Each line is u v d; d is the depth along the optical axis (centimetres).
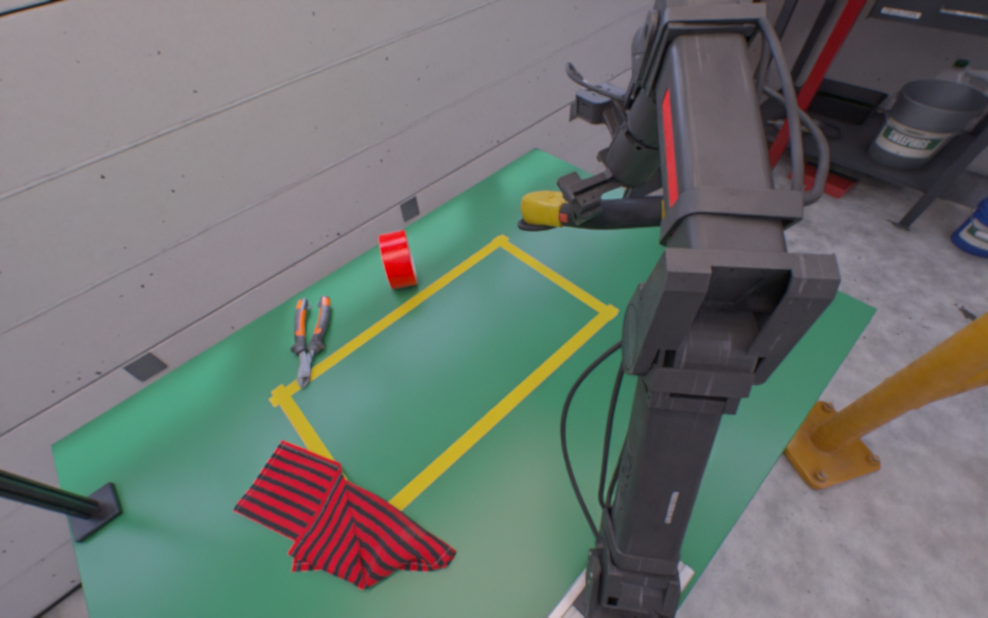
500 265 87.8
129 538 59.8
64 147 68.0
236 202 91.4
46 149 66.7
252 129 85.5
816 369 67.6
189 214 86.3
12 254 71.0
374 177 112.3
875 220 188.2
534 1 116.0
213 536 59.1
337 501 59.1
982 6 134.5
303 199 101.8
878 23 198.2
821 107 209.1
